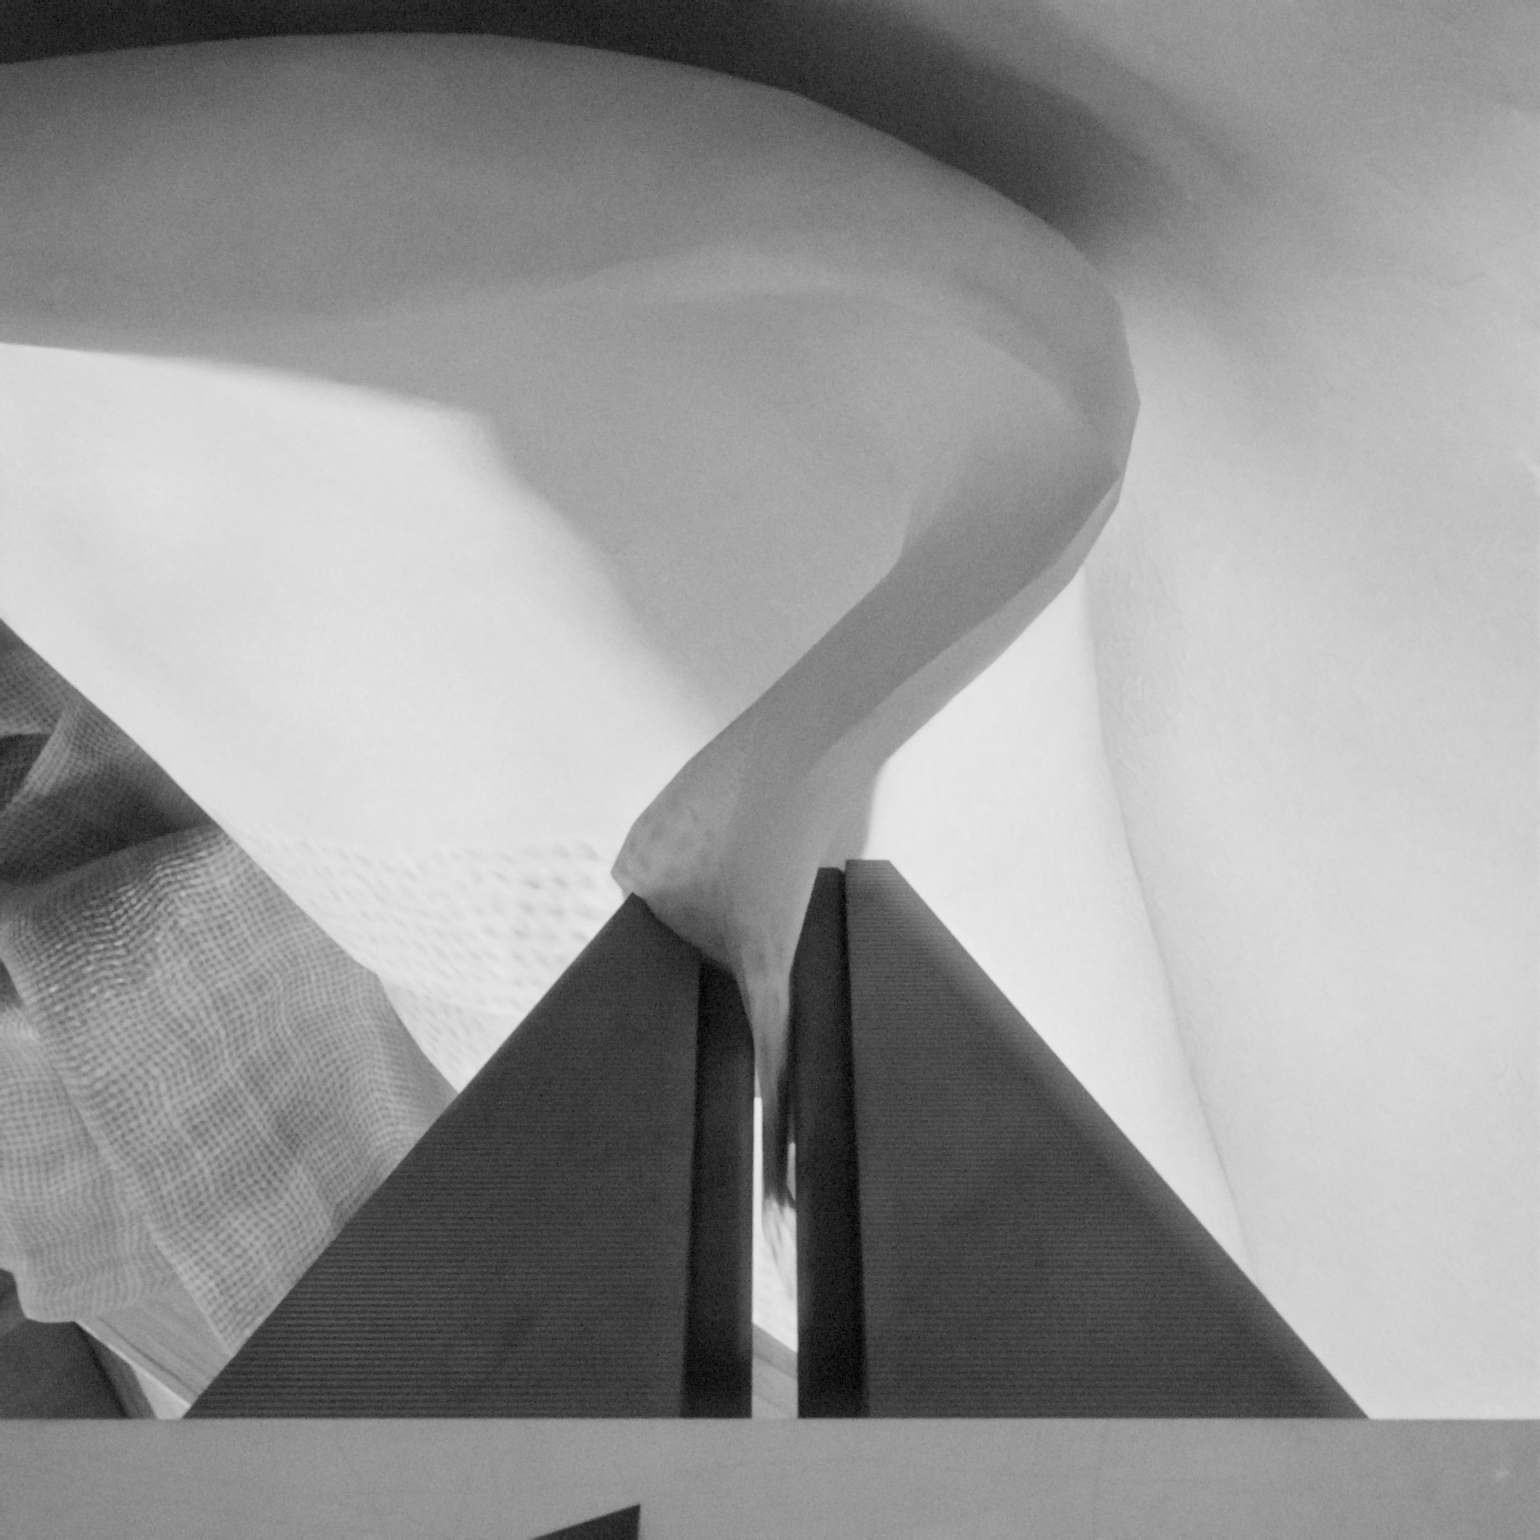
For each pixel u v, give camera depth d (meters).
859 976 0.138
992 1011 0.135
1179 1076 0.169
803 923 0.144
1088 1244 0.119
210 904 0.402
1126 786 0.166
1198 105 0.129
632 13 0.149
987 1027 0.134
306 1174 0.411
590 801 0.196
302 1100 0.413
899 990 0.137
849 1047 0.136
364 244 0.127
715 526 0.170
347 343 0.145
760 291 0.137
